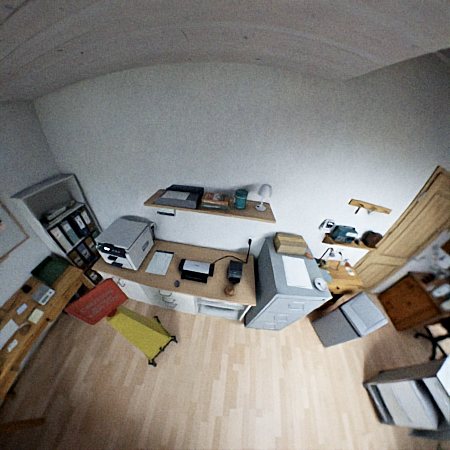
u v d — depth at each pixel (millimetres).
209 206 969
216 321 1559
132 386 941
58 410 608
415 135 568
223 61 586
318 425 722
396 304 1432
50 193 1097
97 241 1078
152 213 1376
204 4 226
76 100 745
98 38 309
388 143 661
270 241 1291
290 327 1515
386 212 950
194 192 1147
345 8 153
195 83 682
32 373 739
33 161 885
